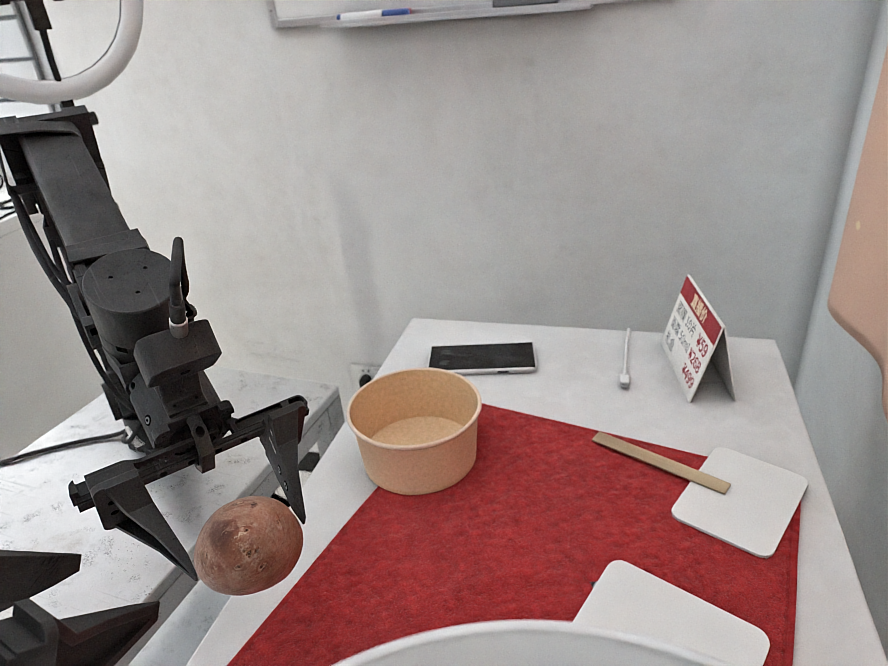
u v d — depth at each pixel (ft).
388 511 2.179
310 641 1.764
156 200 5.072
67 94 3.260
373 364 5.296
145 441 2.762
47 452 2.881
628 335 3.063
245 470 2.661
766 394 2.609
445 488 2.250
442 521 2.119
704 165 3.861
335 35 4.069
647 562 1.908
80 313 1.642
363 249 4.784
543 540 2.014
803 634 1.683
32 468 2.787
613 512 2.094
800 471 2.209
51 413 4.953
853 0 3.283
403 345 3.201
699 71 3.625
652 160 3.926
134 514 1.356
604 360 2.932
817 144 3.645
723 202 3.935
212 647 1.789
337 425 3.214
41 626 0.835
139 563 2.261
